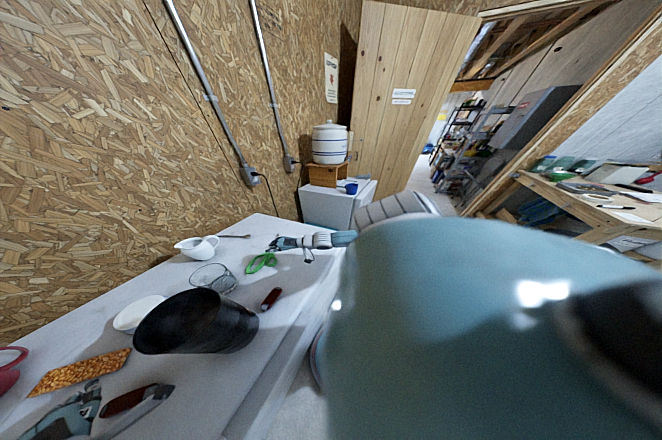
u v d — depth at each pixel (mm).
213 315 332
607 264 61
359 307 61
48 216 360
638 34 885
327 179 1106
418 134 1499
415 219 89
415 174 3980
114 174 421
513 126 1620
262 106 721
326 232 426
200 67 478
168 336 239
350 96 1440
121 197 446
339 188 1142
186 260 534
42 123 318
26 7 272
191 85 489
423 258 63
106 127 384
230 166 695
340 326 65
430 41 1021
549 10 939
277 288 423
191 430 236
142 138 441
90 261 439
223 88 565
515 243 65
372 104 1219
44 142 326
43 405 259
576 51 1515
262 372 303
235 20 526
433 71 1148
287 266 507
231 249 579
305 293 426
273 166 916
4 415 250
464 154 2387
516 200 1684
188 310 276
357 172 1671
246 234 658
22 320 379
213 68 521
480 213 1858
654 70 931
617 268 60
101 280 471
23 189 325
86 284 447
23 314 377
